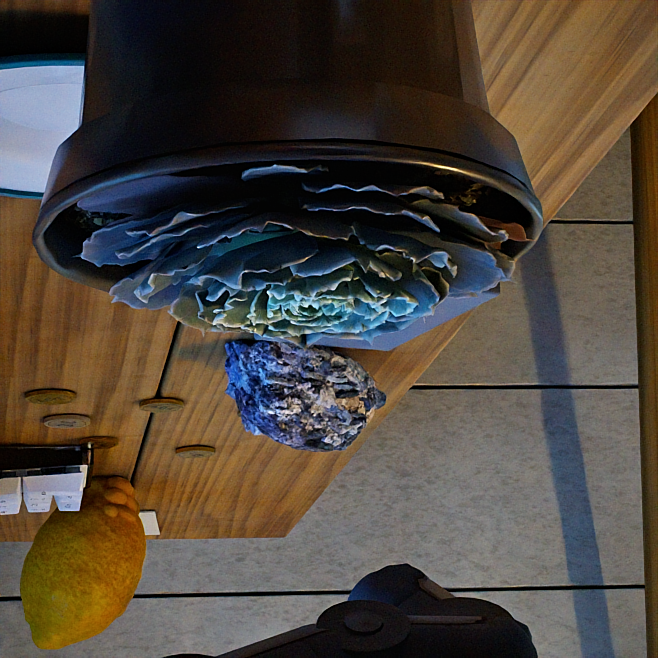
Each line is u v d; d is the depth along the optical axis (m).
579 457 1.778
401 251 0.428
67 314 0.886
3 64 0.562
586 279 1.822
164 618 1.684
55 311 0.880
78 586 1.225
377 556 1.727
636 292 1.709
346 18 0.425
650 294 1.698
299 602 1.706
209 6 0.426
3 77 0.578
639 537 1.768
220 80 0.419
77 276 0.482
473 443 1.766
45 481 1.163
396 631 0.275
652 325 1.695
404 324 0.492
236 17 0.423
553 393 1.790
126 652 1.672
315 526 1.725
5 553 1.678
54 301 0.864
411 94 0.418
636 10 0.583
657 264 1.701
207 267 0.472
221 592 1.699
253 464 1.250
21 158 0.650
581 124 0.674
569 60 0.618
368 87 0.414
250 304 0.472
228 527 1.492
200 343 0.946
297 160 0.441
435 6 0.441
